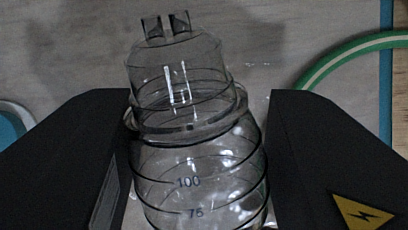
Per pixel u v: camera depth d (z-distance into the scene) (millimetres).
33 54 227
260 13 227
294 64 229
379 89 230
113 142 80
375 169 72
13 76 227
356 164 73
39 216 61
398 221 61
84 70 227
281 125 86
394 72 230
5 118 211
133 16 226
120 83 228
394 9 228
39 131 82
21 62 227
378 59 229
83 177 69
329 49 229
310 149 77
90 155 75
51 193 66
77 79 228
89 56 227
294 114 88
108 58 227
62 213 62
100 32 226
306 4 227
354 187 68
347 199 65
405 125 232
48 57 227
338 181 69
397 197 66
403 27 229
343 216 61
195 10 226
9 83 227
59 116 87
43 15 225
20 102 228
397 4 228
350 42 220
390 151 77
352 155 75
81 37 226
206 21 227
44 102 228
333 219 61
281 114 88
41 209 63
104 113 88
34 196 65
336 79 230
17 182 68
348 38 228
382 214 62
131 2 226
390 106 231
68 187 67
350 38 228
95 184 68
